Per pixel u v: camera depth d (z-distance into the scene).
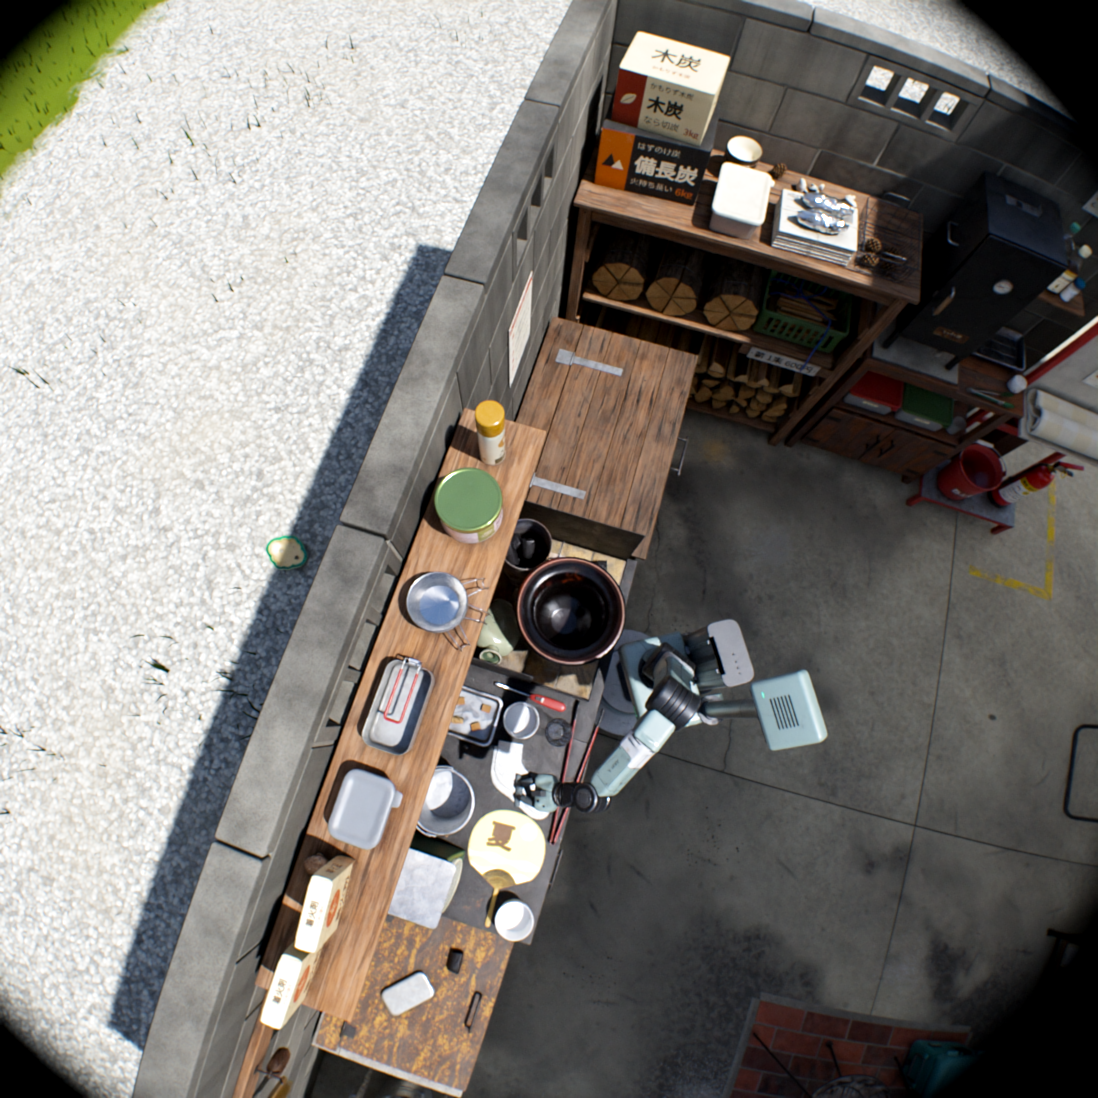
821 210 1.915
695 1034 2.385
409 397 1.218
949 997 2.385
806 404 2.728
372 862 1.123
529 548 1.930
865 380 2.615
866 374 2.623
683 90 1.667
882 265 1.956
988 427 2.448
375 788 1.108
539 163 1.436
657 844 2.616
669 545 2.999
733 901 2.543
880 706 2.774
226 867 0.974
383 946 1.974
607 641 1.734
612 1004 2.428
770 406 2.926
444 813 1.916
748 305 2.325
